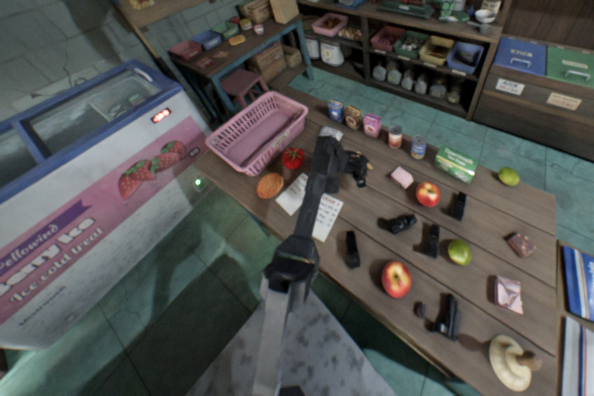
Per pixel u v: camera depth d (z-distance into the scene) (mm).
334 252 747
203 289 1318
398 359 1083
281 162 998
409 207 832
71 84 1396
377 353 1101
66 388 1083
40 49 1265
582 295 724
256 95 2492
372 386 577
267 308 465
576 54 1643
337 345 631
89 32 1398
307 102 1255
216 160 1026
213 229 1545
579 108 1523
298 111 1116
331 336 644
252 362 619
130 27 1522
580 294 727
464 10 1884
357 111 1045
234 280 1339
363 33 2105
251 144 1072
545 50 1701
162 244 1499
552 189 1593
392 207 835
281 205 863
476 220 788
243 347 640
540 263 693
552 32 1769
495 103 1812
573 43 1741
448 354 576
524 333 593
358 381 584
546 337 586
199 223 1579
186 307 1266
